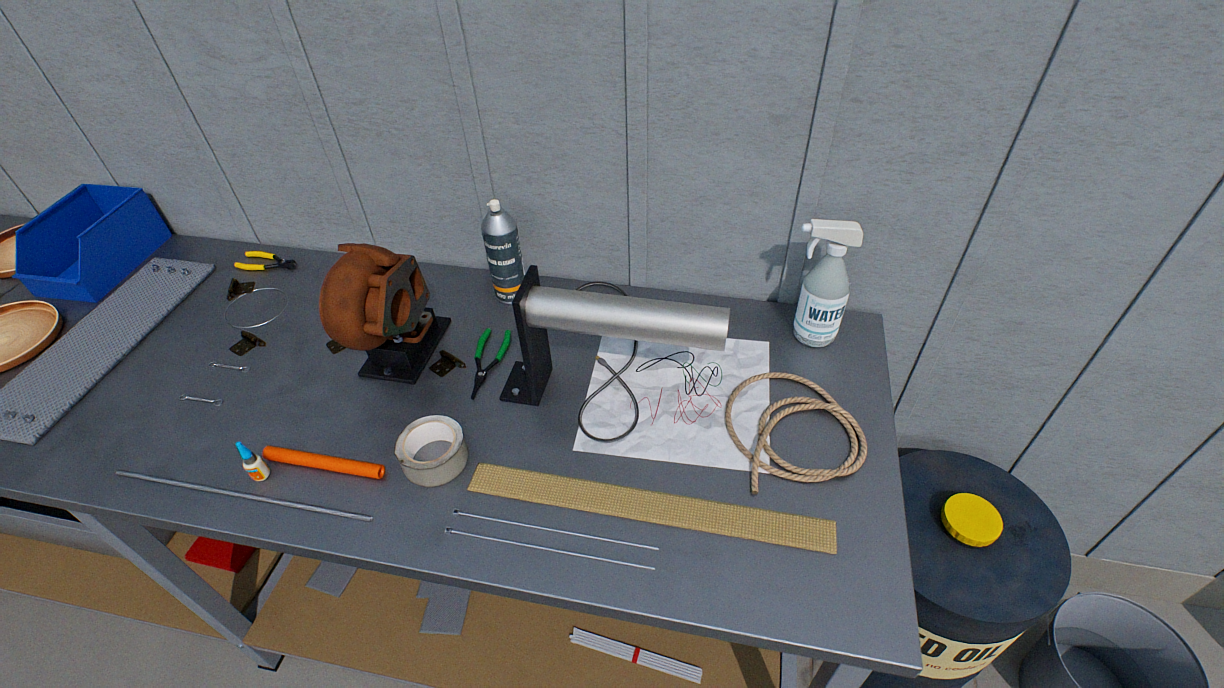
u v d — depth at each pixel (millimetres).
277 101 1185
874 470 984
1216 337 1134
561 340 1202
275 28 1083
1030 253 1093
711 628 825
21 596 1814
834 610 836
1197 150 925
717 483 975
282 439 1055
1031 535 1264
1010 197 1023
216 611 1423
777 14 911
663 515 934
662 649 1477
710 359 1158
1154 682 1464
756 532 911
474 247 1341
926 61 915
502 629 1519
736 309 1251
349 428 1068
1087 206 1015
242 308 1291
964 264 1126
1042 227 1055
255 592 1610
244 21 1085
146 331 1238
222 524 947
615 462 1007
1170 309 1114
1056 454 1423
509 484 978
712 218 1172
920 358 1298
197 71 1174
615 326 936
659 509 941
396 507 960
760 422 1043
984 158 995
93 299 1307
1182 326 1132
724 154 1079
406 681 1481
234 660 1677
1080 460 1421
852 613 832
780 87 982
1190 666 1381
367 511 956
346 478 998
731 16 925
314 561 1652
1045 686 1459
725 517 929
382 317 1002
